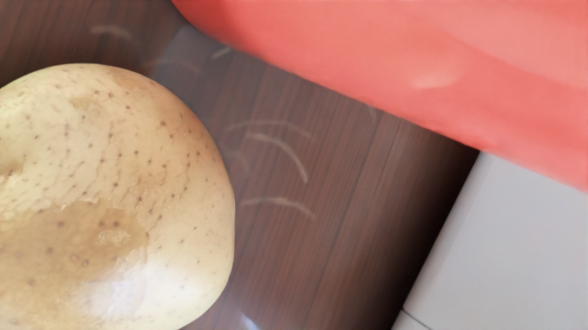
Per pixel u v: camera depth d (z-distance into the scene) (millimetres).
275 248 300
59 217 179
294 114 293
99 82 200
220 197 218
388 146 331
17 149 184
